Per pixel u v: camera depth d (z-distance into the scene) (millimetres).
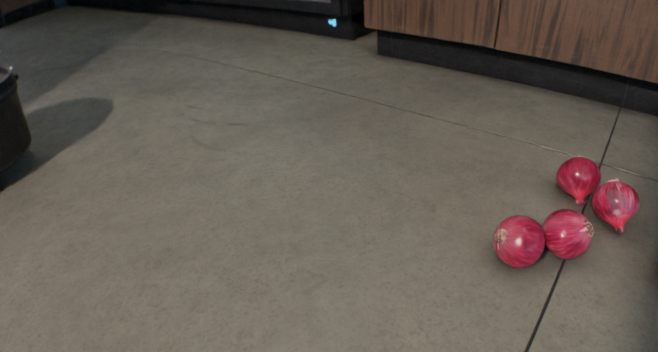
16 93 764
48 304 520
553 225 560
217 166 809
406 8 1163
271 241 627
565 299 528
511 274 566
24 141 787
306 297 537
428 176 770
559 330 489
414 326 499
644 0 819
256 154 846
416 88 1134
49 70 1428
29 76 1392
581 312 510
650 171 779
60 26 2163
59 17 2443
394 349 473
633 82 981
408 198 714
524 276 563
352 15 1482
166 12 2139
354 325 501
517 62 1132
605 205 617
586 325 493
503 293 539
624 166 794
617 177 762
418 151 848
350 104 1049
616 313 506
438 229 646
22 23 2486
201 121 982
